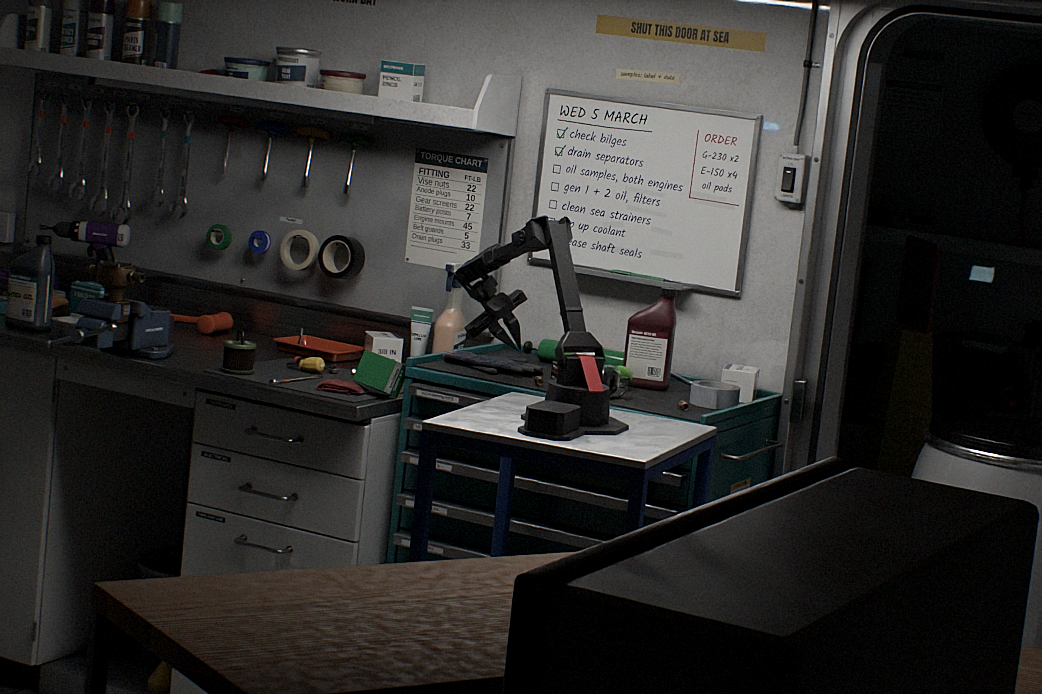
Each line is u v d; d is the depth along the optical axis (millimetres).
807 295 4830
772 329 4911
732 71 4915
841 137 4802
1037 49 7061
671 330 4822
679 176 4983
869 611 823
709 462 4425
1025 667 2906
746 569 850
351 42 5379
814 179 4788
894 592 851
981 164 7171
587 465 4046
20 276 5206
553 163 5131
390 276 5348
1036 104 6894
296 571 2983
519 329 4696
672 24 4975
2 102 5907
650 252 5030
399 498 4817
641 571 828
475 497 4766
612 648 782
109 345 4920
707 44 4938
